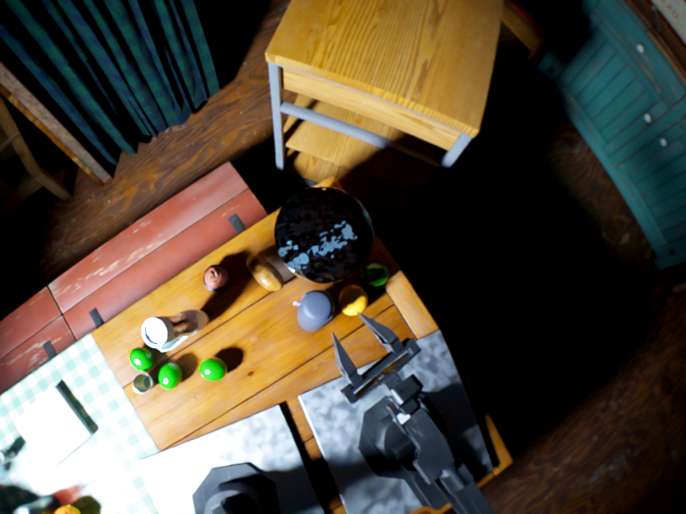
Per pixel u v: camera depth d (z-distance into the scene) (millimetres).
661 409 1414
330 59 876
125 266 1490
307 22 894
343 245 880
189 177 1953
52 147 2108
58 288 1530
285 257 913
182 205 1471
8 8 984
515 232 1655
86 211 2034
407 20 849
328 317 862
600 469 1471
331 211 889
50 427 1140
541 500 1525
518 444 1577
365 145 1348
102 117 1583
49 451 1135
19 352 1539
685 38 709
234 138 1930
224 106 1954
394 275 1037
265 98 1921
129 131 1790
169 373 1066
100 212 2019
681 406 1380
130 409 1131
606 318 1529
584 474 1489
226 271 1078
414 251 1740
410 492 967
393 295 1034
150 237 1482
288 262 911
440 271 1712
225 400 1089
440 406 973
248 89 1941
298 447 1046
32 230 2082
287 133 1400
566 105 1549
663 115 1018
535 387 1584
